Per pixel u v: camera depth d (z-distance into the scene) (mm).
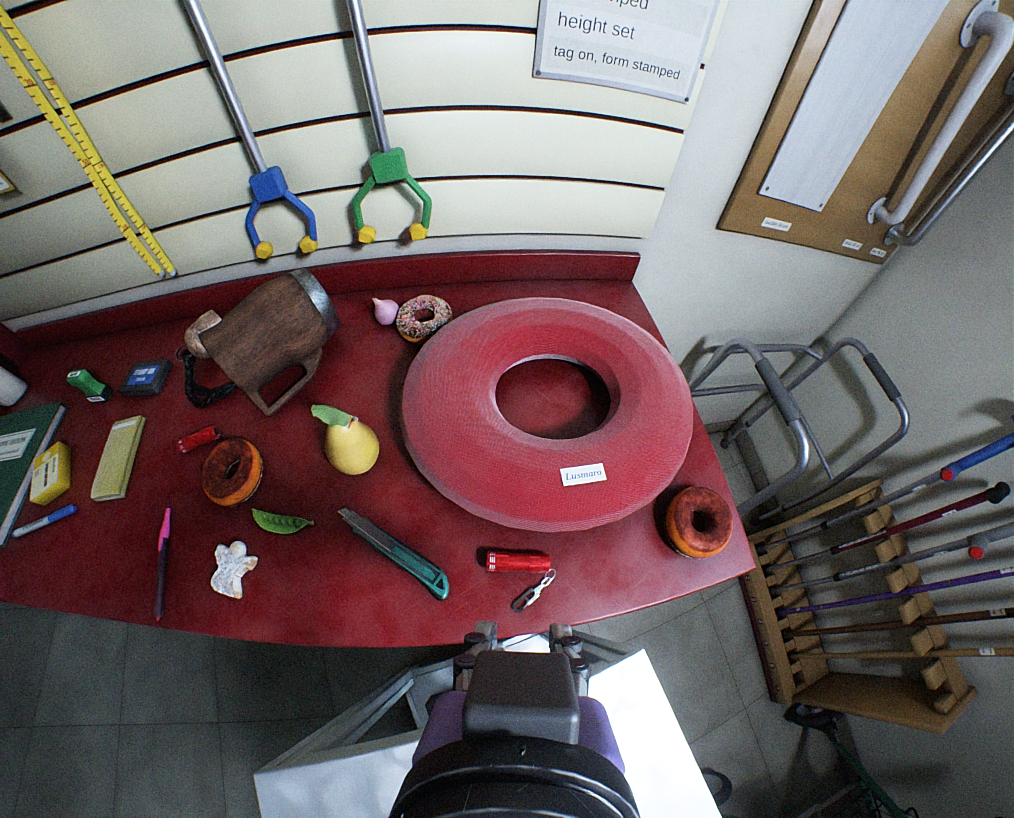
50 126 194
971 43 217
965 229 445
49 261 319
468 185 444
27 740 412
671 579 341
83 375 340
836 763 634
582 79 333
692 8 254
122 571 258
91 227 308
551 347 465
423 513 368
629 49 301
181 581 273
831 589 868
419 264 550
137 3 154
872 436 773
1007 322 391
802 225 548
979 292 441
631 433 371
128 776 463
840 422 897
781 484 573
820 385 978
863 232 561
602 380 466
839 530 874
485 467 336
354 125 341
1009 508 386
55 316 408
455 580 329
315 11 221
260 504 346
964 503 440
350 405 439
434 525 362
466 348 421
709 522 361
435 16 255
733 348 713
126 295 440
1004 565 378
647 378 418
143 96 220
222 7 187
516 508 324
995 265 399
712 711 803
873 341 756
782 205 509
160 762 515
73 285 362
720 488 409
